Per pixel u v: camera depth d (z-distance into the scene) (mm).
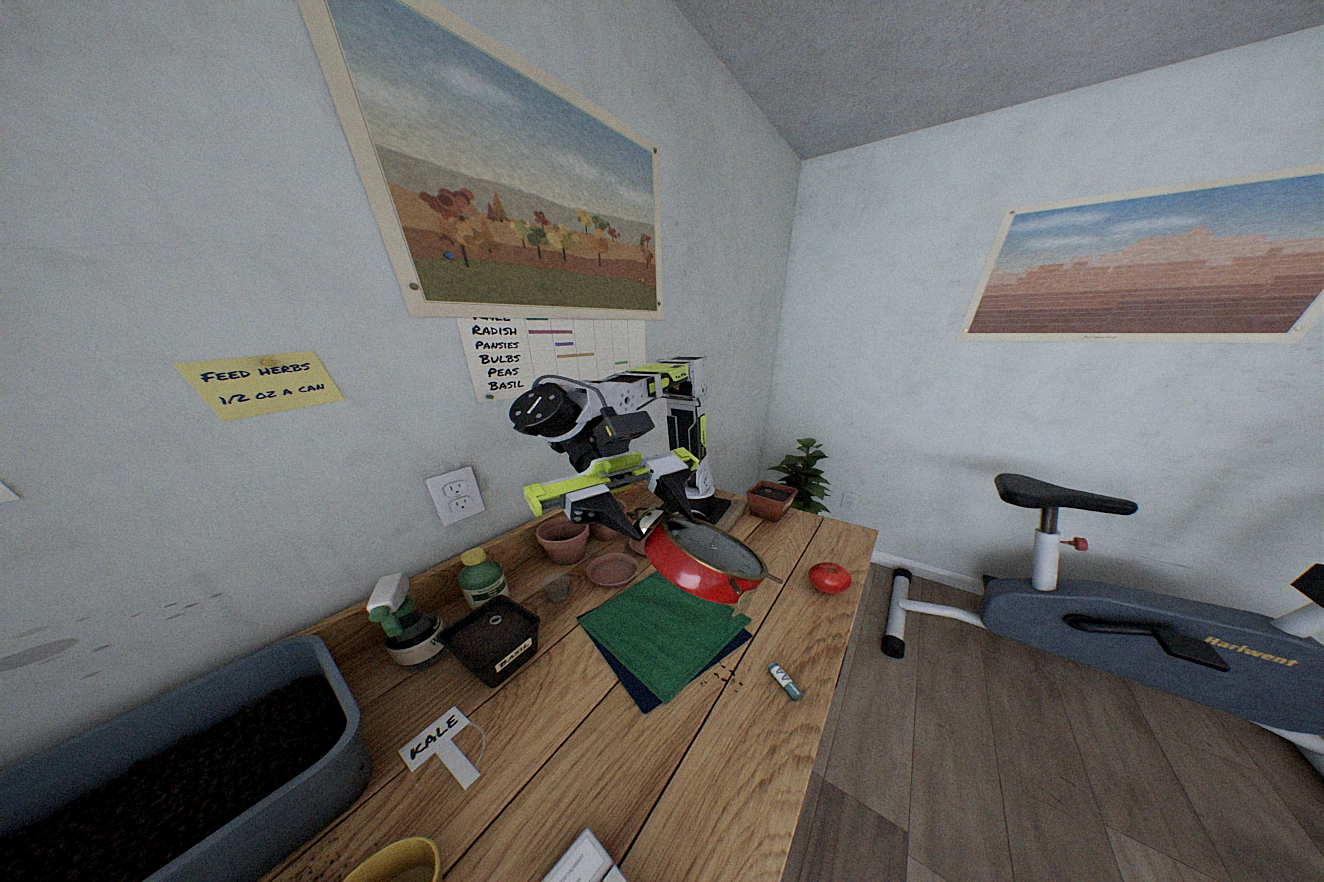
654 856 296
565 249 601
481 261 501
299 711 374
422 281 453
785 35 718
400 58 381
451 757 366
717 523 787
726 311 1119
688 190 816
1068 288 1030
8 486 276
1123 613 981
